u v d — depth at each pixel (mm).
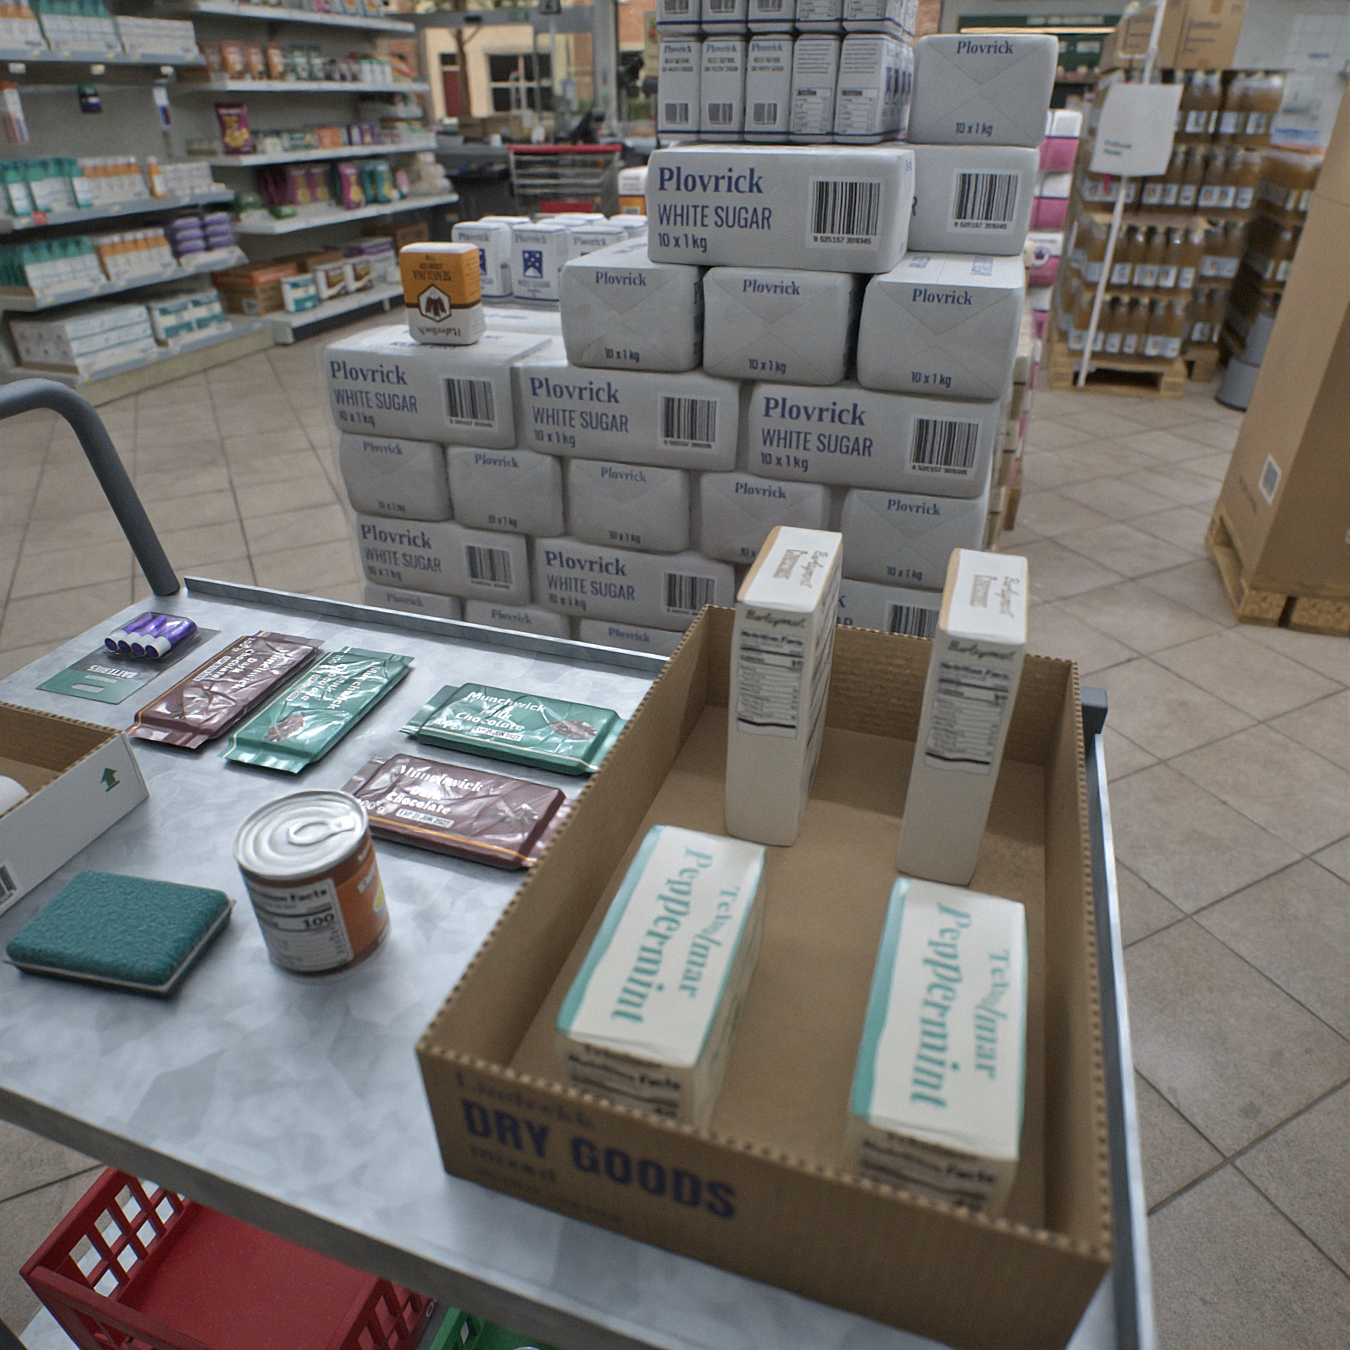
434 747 687
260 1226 412
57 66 4250
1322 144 11113
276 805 509
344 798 513
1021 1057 371
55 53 3872
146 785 649
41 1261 790
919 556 1378
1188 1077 1341
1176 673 2293
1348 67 10543
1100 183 4399
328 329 5672
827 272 1250
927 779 527
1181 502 3268
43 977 505
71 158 4064
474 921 542
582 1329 356
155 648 784
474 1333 857
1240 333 4734
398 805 611
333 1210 385
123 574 2780
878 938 525
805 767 570
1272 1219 1165
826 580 530
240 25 5259
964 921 433
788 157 1197
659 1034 381
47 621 2531
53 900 525
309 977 499
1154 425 4043
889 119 1451
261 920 486
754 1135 425
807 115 1381
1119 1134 406
